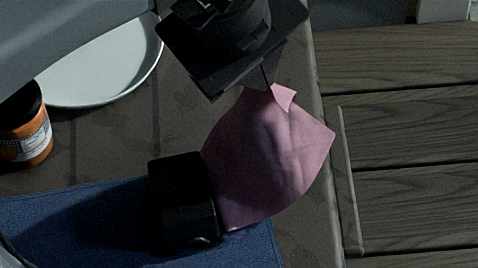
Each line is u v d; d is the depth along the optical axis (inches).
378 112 74.92
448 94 75.59
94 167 47.19
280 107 42.06
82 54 50.28
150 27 51.04
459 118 74.45
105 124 48.42
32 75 28.49
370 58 77.52
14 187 46.74
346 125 74.40
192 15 32.88
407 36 78.52
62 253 44.87
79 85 49.31
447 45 77.97
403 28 78.94
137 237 45.19
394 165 72.64
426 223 70.03
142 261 44.55
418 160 72.68
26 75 28.32
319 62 77.45
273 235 45.03
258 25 35.13
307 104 48.72
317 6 77.35
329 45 78.27
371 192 71.42
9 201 46.29
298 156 43.63
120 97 48.72
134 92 49.35
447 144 73.32
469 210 70.47
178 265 44.42
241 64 36.62
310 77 49.58
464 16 78.80
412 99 75.44
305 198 46.04
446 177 71.89
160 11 30.65
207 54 36.81
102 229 45.45
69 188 46.57
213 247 44.83
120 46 50.48
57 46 28.48
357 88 76.10
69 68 49.86
